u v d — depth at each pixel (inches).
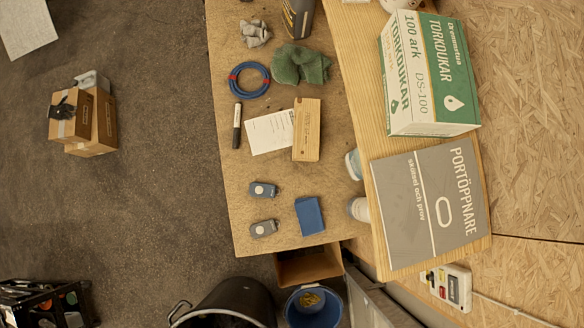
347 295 65.00
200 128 70.07
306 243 32.21
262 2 35.98
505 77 11.90
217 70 34.74
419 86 12.14
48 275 65.02
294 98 34.26
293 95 34.30
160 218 67.40
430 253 14.15
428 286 23.83
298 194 32.89
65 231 66.77
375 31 16.06
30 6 55.74
